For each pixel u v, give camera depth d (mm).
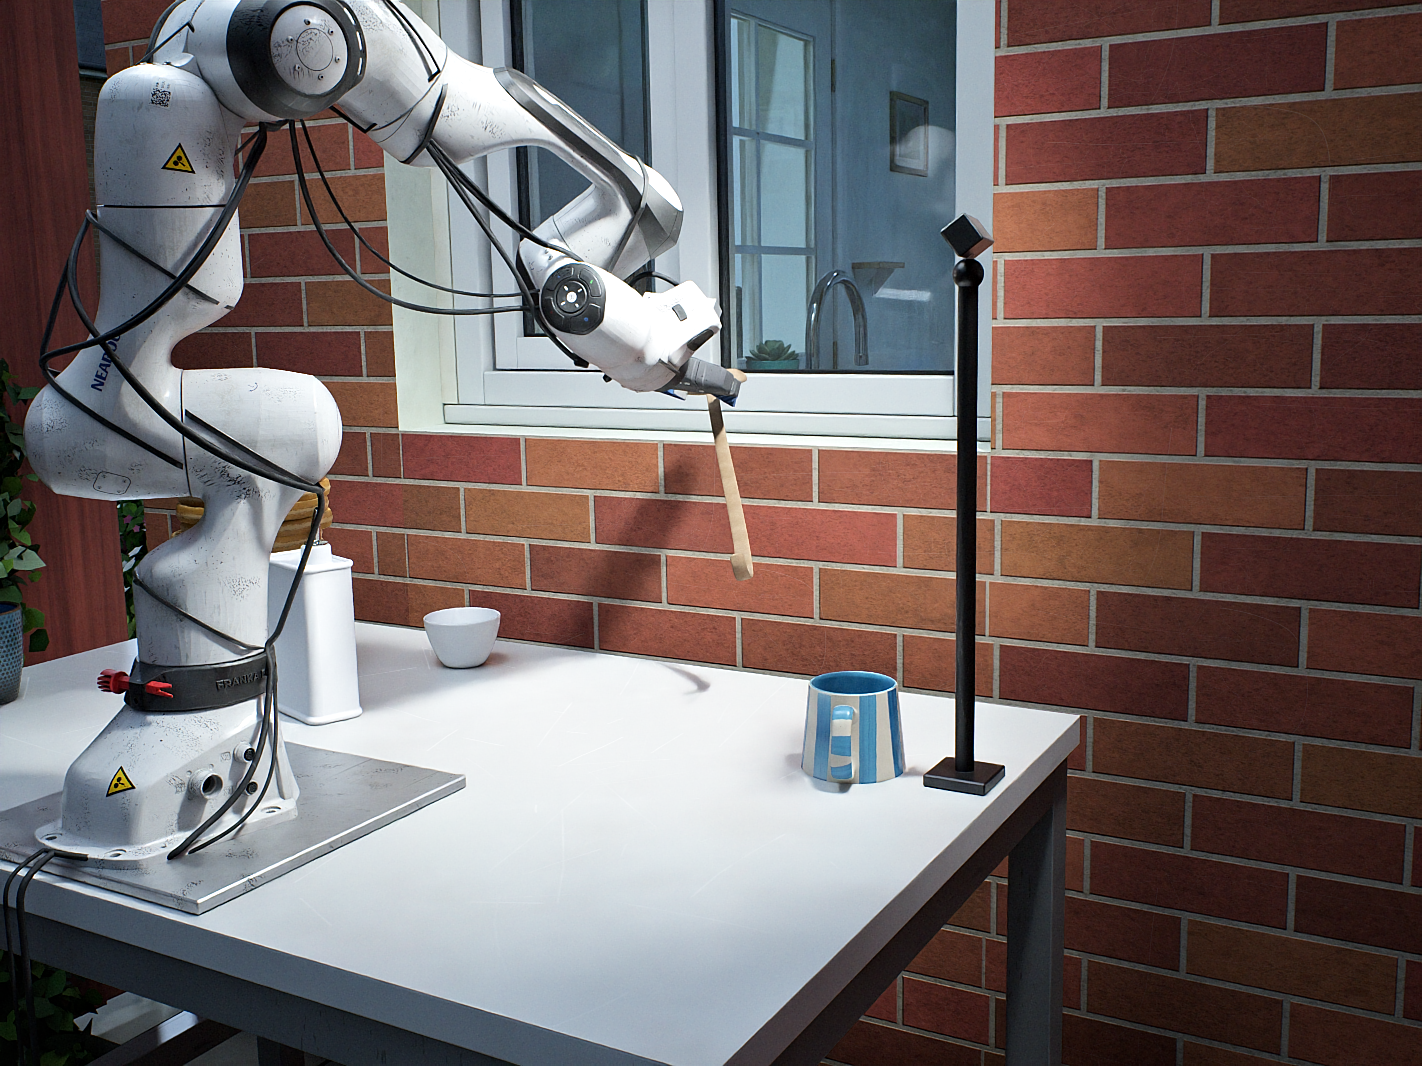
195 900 1069
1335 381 1467
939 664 1729
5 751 1477
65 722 1576
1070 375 1599
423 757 1429
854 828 1216
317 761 1386
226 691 1210
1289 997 1584
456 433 2041
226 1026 2073
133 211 1126
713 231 1916
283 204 2137
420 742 1477
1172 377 1546
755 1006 917
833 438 1846
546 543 1992
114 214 1132
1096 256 1566
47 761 1442
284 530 1658
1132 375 1566
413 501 2099
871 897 1077
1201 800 1599
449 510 2068
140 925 1086
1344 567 1490
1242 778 1573
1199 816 1602
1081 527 1619
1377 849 1515
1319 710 1523
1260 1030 1605
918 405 1799
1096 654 1632
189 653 1202
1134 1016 1675
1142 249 1541
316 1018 1016
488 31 2055
